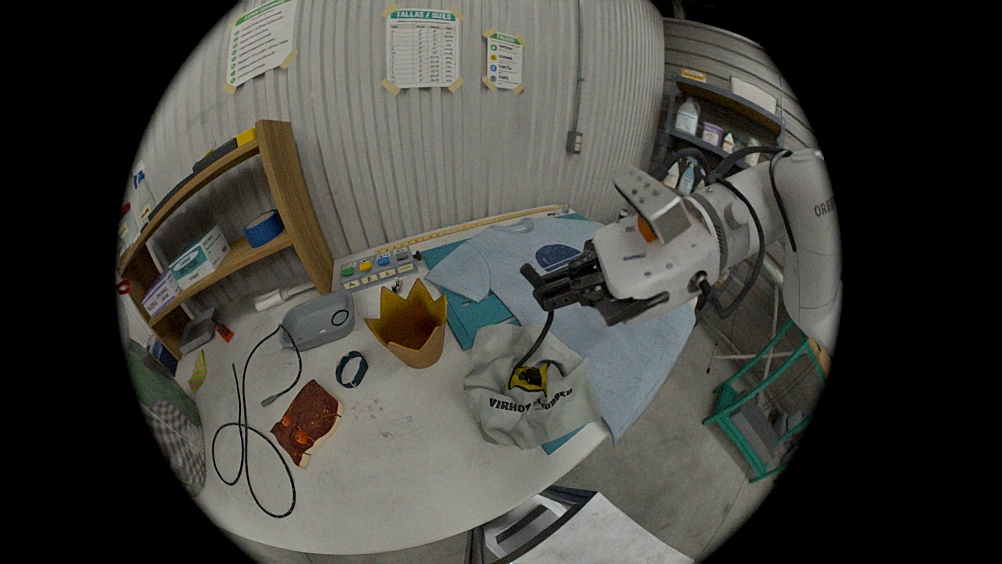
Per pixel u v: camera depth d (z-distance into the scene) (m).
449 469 0.221
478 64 0.457
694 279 0.106
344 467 0.196
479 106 0.556
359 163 0.508
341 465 0.198
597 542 0.131
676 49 0.474
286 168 0.300
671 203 0.085
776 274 0.390
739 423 0.372
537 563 0.120
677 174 0.934
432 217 0.745
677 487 0.385
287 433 0.187
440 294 0.493
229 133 0.214
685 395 0.794
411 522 0.149
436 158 0.609
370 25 0.250
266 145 0.206
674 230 0.093
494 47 0.428
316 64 0.257
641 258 0.133
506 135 0.665
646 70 0.670
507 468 0.222
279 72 0.211
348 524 0.121
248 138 0.193
